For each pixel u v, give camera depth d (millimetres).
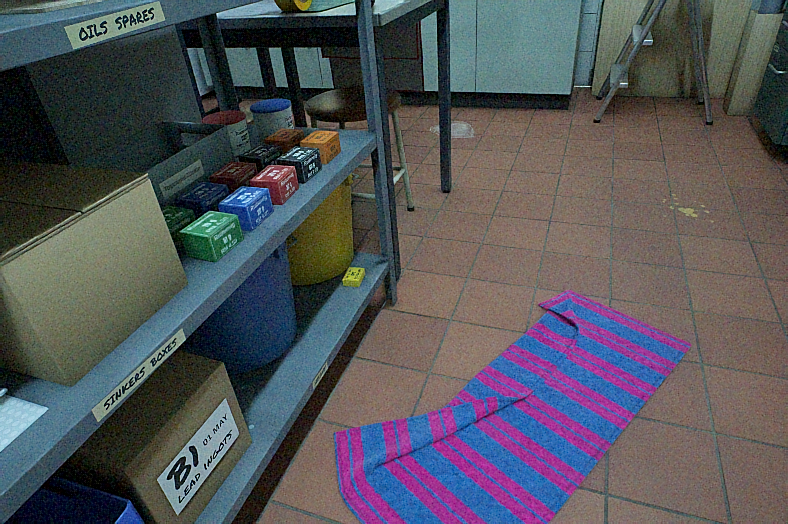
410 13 1345
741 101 2428
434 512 921
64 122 952
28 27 422
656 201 1821
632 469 967
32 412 529
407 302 1441
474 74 2712
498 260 1583
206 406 766
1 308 509
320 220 1191
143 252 627
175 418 709
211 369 778
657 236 1631
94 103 1004
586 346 1241
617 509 905
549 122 2576
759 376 1131
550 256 1581
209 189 862
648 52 2689
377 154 1213
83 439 526
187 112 1240
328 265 1277
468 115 2758
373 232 1783
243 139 1108
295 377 1025
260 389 1005
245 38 1260
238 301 939
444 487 960
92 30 475
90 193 578
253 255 767
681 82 2714
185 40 1321
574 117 2611
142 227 620
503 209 1854
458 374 1200
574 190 1937
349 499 953
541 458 997
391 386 1185
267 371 1045
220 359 1015
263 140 1168
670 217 1723
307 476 1005
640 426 1045
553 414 1081
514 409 1099
